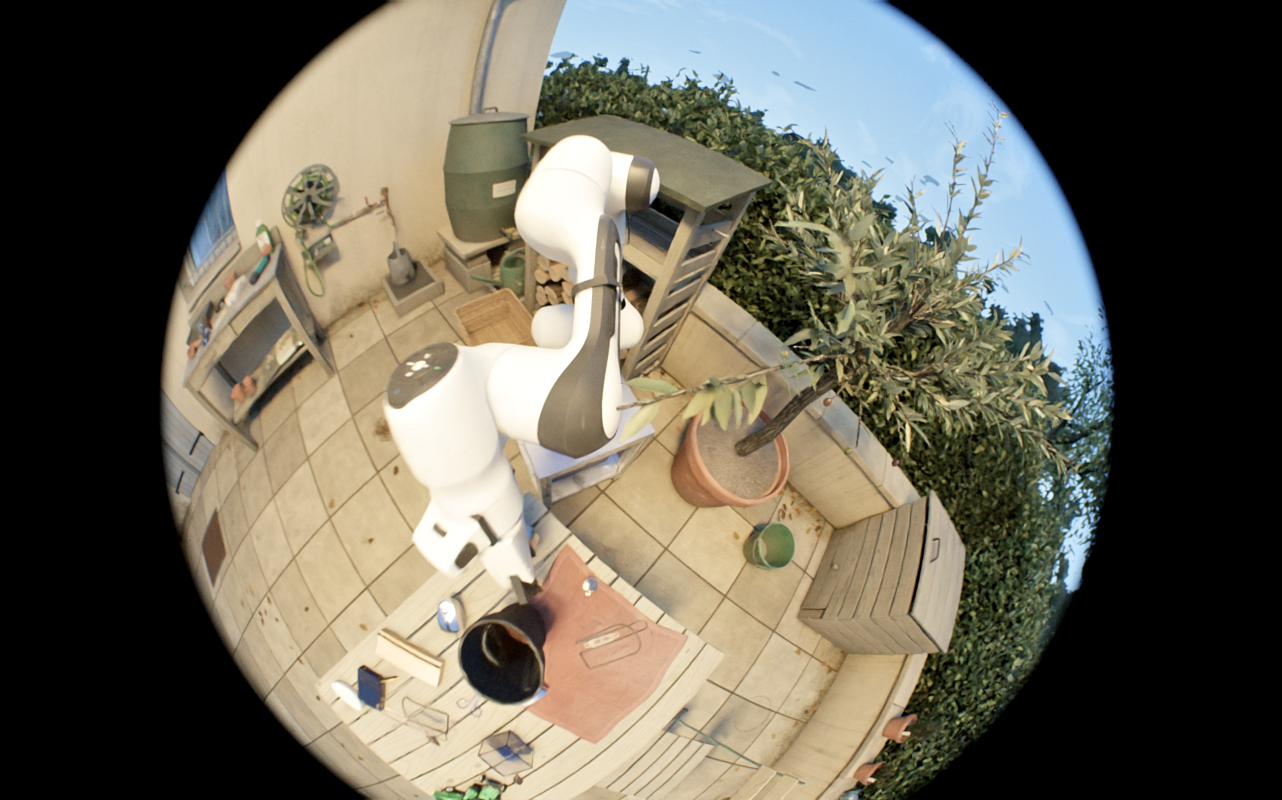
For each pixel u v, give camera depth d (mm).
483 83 835
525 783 205
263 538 516
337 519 846
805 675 1023
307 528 732
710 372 1603
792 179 1053
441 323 1562
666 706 408
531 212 262
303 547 672
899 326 496
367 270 1333
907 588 712
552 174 258
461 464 195
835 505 1492
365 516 923
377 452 1089
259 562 422
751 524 1462
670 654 480
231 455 521
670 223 1152
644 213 1193
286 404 928
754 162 1082
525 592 301
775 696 941
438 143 1063
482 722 290
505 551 270
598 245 258
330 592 647
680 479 1330
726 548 1358
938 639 510
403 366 179
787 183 1038
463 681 336
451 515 220
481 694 184
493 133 930
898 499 1137
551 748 294
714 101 974
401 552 922
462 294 1719
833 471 1383
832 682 993
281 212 436
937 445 1197
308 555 669
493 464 231
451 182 1100
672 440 1595
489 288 1747
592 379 233
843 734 554
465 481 204
